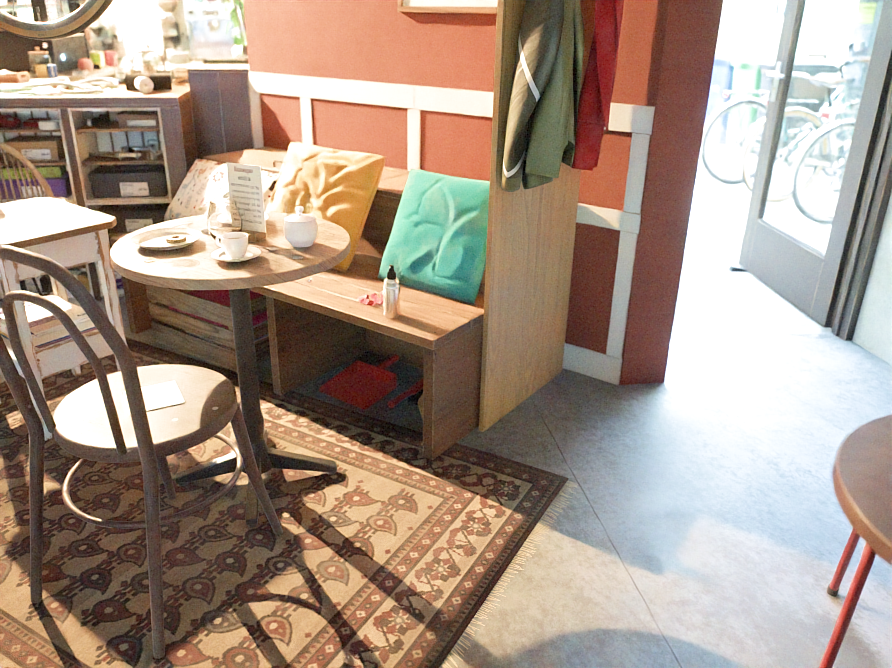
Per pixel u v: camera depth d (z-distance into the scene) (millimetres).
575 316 2807
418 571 1829
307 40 3158
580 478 2220
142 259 1730
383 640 1625
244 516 2015
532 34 1904
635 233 2551
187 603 1714
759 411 2619
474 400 2416
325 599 1736
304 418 2507
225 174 3049
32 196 3290
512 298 2386
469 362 2324
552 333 2722
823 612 1730
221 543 1911
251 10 3297
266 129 3486
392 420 2516
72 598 1720
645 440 2426
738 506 2105
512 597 1760
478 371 2388
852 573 1854
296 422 2482
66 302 2510
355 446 2352
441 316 2263
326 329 2767
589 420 2540
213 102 3488
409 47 2862
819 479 2235
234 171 1841
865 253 3056
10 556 1847
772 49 7981
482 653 1603
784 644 1639
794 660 1598
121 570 1810
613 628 1675
